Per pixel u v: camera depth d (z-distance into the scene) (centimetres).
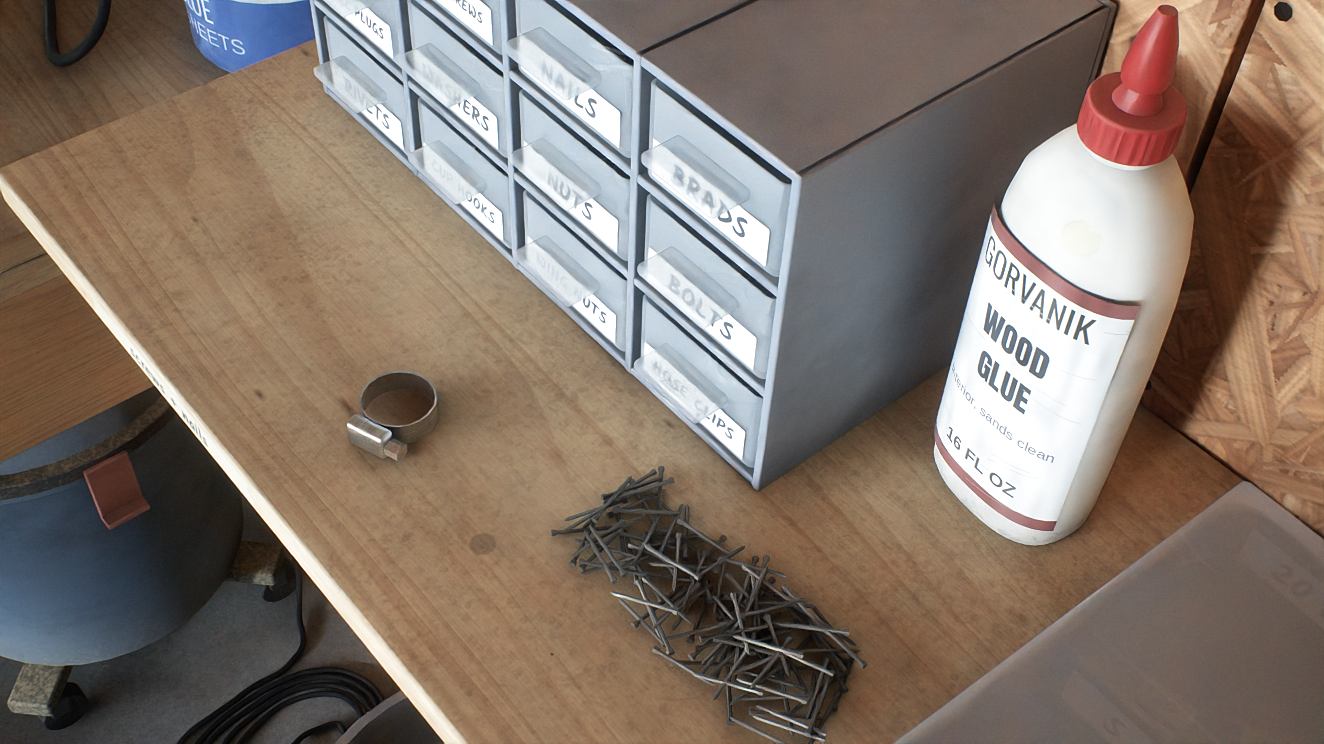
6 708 158.0
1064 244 45.8
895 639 52.8
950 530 56.1
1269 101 49.7
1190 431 59.6
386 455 57.1
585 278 63.7
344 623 166.5
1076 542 55.9
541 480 57.0
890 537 55.8
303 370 60.2
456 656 51.7
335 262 64.4
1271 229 52.0
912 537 55.8
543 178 58.8
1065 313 47.3
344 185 67.8
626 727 50.1
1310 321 52.5
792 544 55.4
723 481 57.3
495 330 62.1
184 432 140.1
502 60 57.1
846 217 48.7
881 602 53.8
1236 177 52.1
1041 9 51.9
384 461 57.3
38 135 81.5
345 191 67.5
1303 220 50.8
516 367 60.8
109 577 143.2
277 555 162.9
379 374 60.2
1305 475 56.0
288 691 159.9
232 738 156.7
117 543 140.5
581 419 59.1
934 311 57.6
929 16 51.4
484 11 56.2
